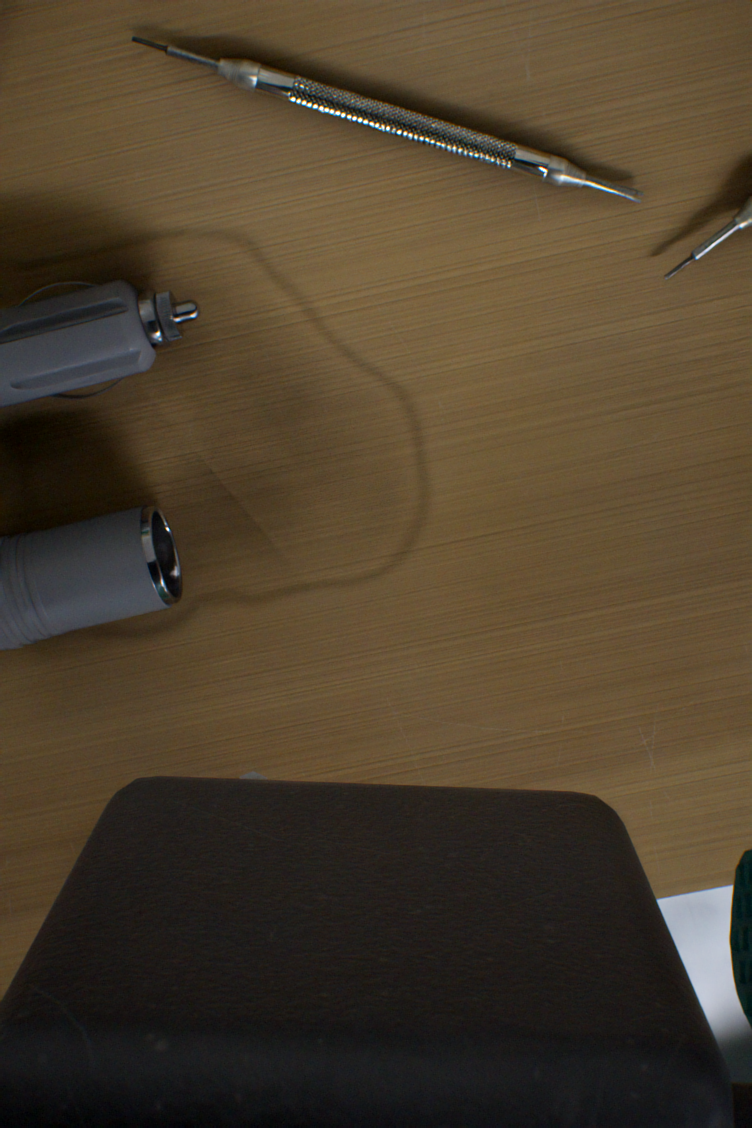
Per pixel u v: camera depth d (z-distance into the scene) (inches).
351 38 12.42
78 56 12.46
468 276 13.00
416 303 13.08
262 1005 2.54
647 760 14.39
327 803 3.52
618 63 12.47
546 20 12.37
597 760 14.39
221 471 13.54
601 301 13.07
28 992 2.58
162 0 12.33
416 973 2.68
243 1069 2.42
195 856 3.18
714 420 13.38
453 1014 2.54
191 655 14.08
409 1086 2.41
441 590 13.88
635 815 14.57
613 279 13.01
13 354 12.40
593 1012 2.56
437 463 13.51
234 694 14.20
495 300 13.07
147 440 13.45
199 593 13.89
